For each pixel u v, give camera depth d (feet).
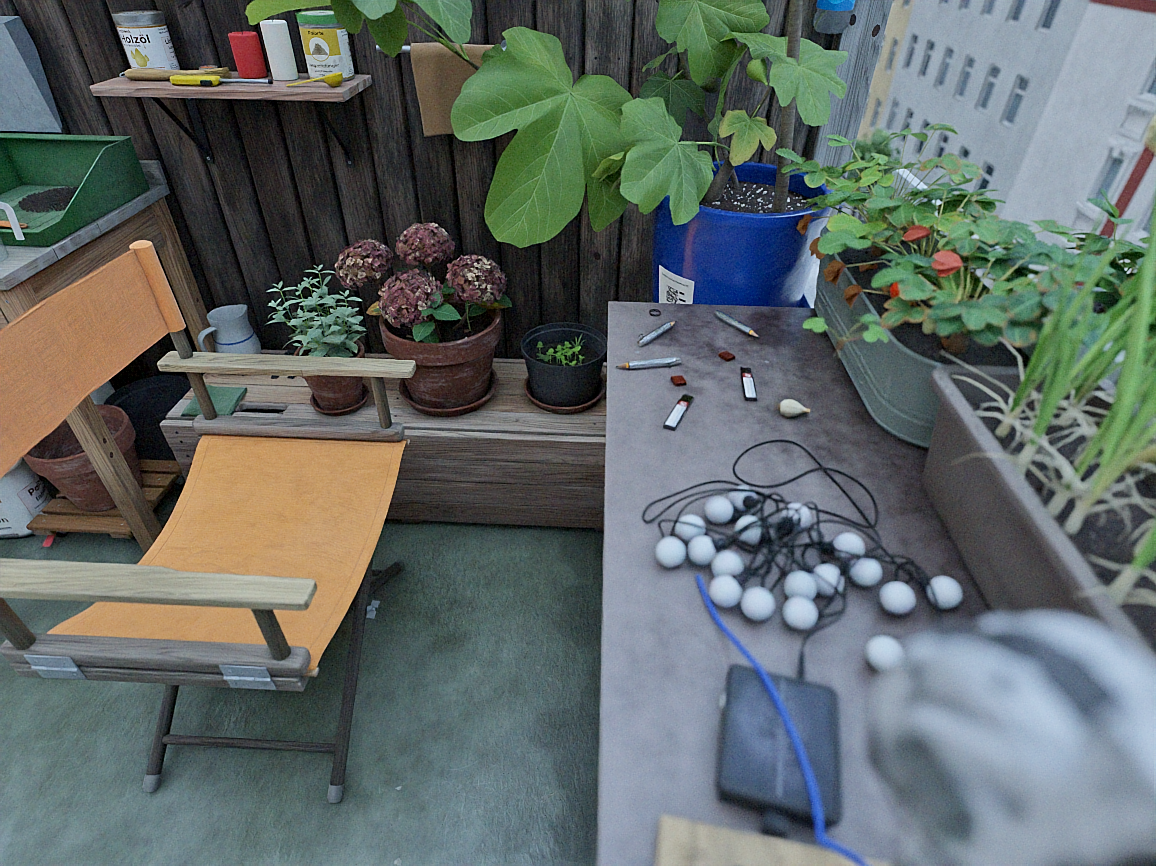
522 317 6.134
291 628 3.501
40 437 3.277
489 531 5.935
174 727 4.457
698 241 3.937
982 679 0.663
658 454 2.847
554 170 3.944
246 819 4.007
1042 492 2.124
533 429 5.384
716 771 1.779
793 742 1.730
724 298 4.098
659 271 4.340
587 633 5.092
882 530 2.503
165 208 5.515
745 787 1.653
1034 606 1.950
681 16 3.778
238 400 5.627
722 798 1.703
